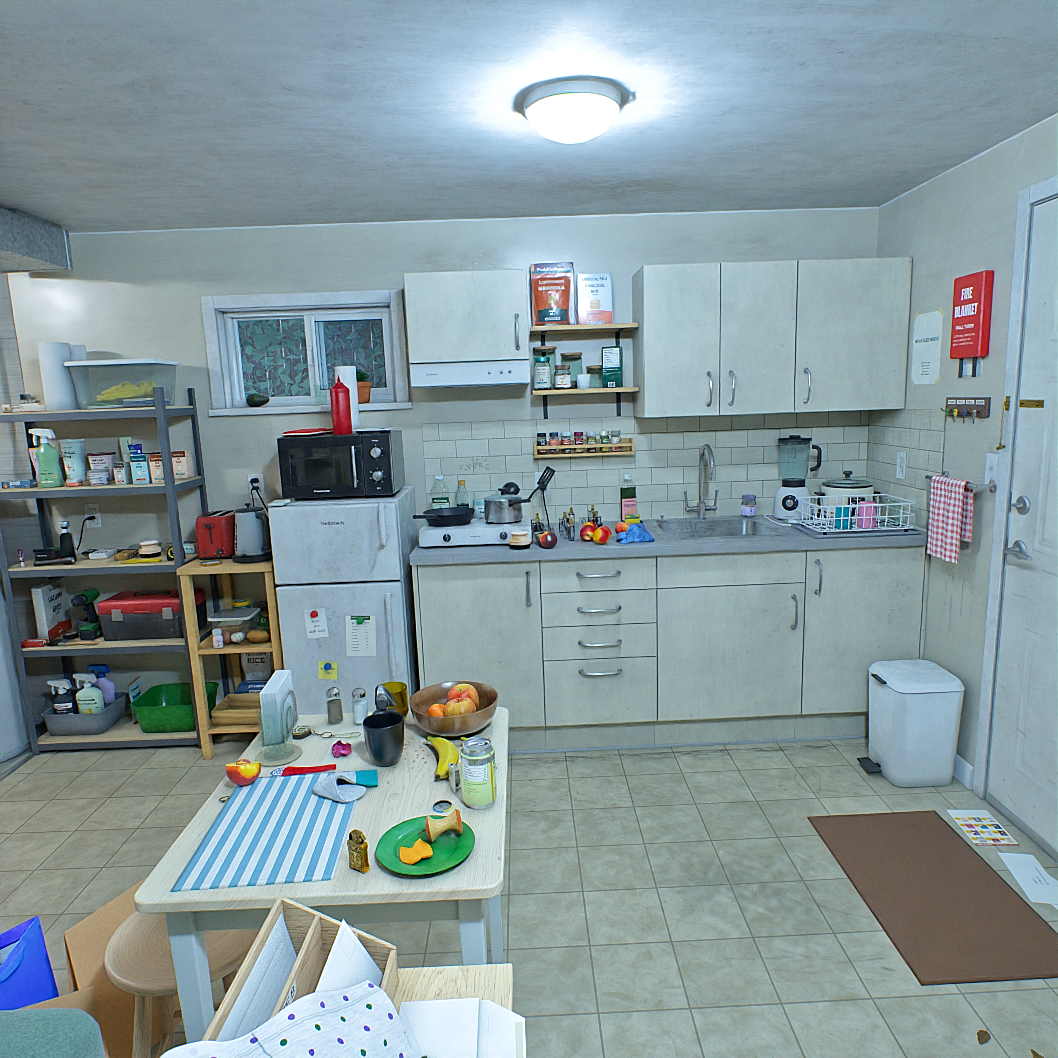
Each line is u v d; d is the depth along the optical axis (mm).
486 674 3022
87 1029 900
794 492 3303
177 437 3394
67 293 3270
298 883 1198
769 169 2667
